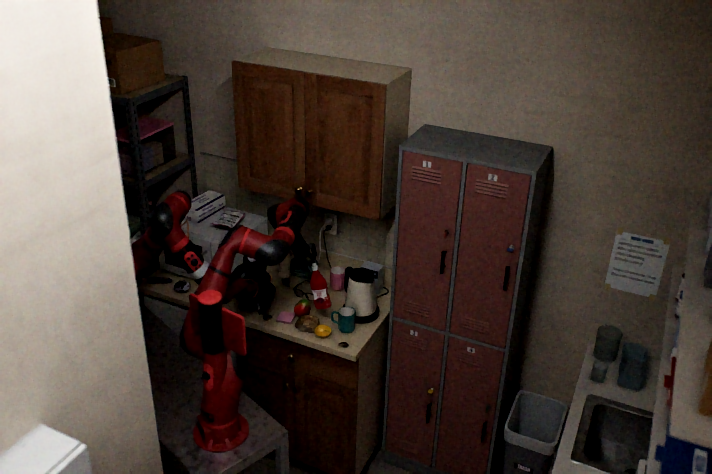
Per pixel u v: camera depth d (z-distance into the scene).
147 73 3.469
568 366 3.374
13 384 1.551
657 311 3.062
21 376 1.567
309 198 3.258
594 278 3.127
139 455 2.050
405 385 3.455
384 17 3.050
